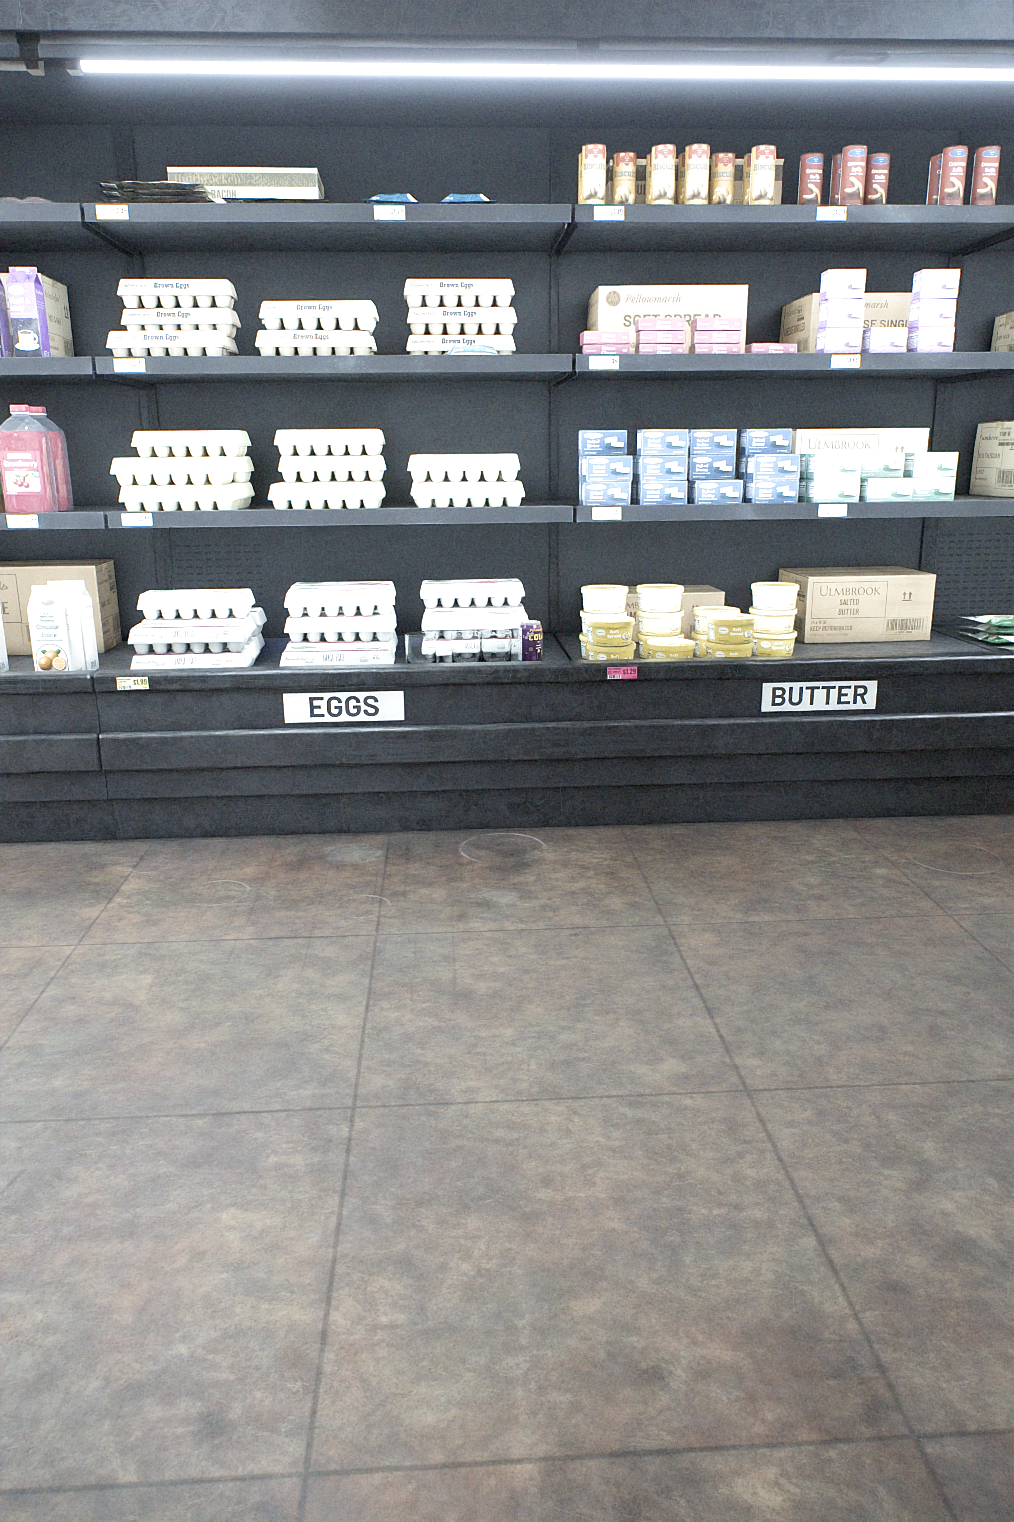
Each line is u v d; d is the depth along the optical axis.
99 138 3.007
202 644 2.760
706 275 3.198
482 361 2.749
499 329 2.895
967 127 3.105
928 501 2.874
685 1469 1.047
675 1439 1.079
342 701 2.687
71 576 3.103
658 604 2.946
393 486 3.310
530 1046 1.797
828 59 2.407
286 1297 1.266
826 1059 1.749
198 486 2.781
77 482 3.253
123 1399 1.131
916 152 3.141
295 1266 1.315
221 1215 1.404
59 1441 1.084
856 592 3.183
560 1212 1.403
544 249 3.113
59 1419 1.109
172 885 2.487
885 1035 1.819
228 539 3.324
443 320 2.859
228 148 3.033
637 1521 0.997
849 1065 1.732
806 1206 1.410
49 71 2.580
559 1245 1.345
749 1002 1.933
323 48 2.310
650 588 2.970
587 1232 1.367
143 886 2.482
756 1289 1.271
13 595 3.102
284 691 2.676
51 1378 1.158
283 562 3.353
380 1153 1.525
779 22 2.357
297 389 3.218
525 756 2.728
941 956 2.100
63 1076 1.723
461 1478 1.040
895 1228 1.368
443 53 2.360
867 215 2.746
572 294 3.191
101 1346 1.199
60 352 3.008
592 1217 1.394
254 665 2.969
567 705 2.729
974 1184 1.449
